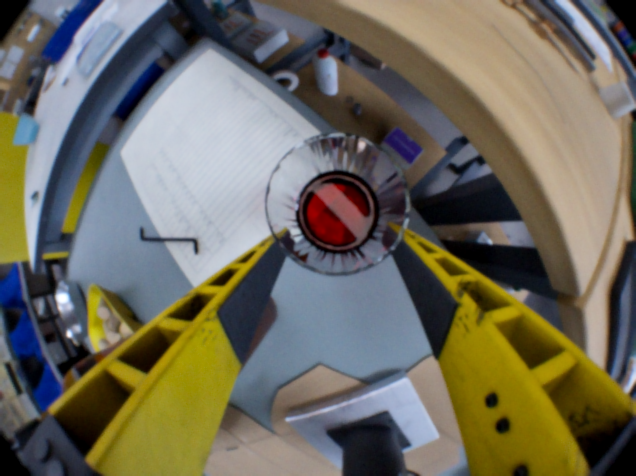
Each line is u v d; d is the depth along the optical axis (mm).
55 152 153
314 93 736
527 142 58
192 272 205
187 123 202
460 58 60
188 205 203
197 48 200
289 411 198
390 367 187
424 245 70
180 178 204
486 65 58
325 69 572
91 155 817
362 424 169
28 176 194
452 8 57
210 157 199
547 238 71
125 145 216
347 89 721
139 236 214
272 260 84
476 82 60
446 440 178
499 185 131
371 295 187
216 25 335
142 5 129
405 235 81
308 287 193
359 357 190
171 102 204
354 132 726
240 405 208
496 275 224
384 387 171
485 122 68
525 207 77
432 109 889
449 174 897
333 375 190
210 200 200
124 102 724
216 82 197
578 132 51
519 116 58
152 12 124
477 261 257
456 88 67
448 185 900
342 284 189
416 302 62
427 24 60
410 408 167
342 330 191
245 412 208
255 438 206
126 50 147
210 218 201
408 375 182
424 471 182
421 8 60
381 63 856
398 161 697
